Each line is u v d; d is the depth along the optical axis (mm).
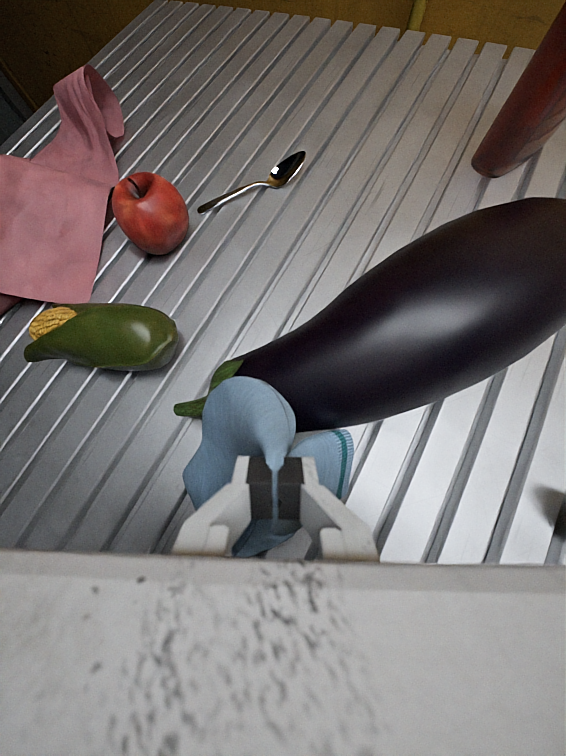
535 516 181
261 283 259
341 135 305
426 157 282
